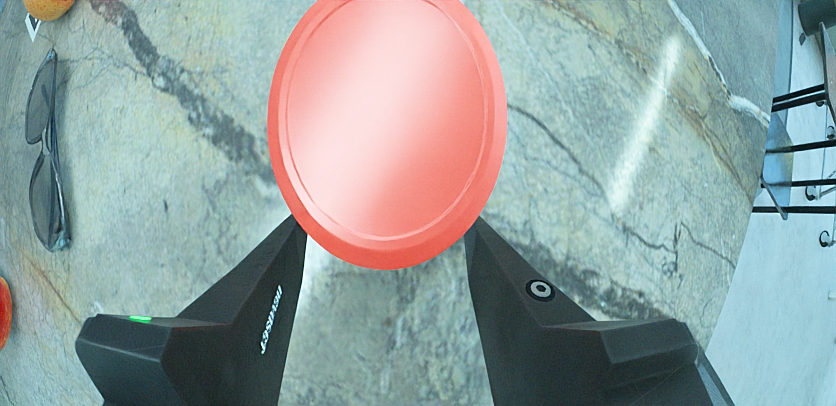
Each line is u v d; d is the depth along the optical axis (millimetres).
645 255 203
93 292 189
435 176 94
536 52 197
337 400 197
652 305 204
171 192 190
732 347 1071
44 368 186
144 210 190
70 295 187
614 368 51
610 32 198
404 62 93
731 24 203
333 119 92
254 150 192
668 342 53
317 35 92
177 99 189
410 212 94
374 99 93
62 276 187
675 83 201
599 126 199
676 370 55
